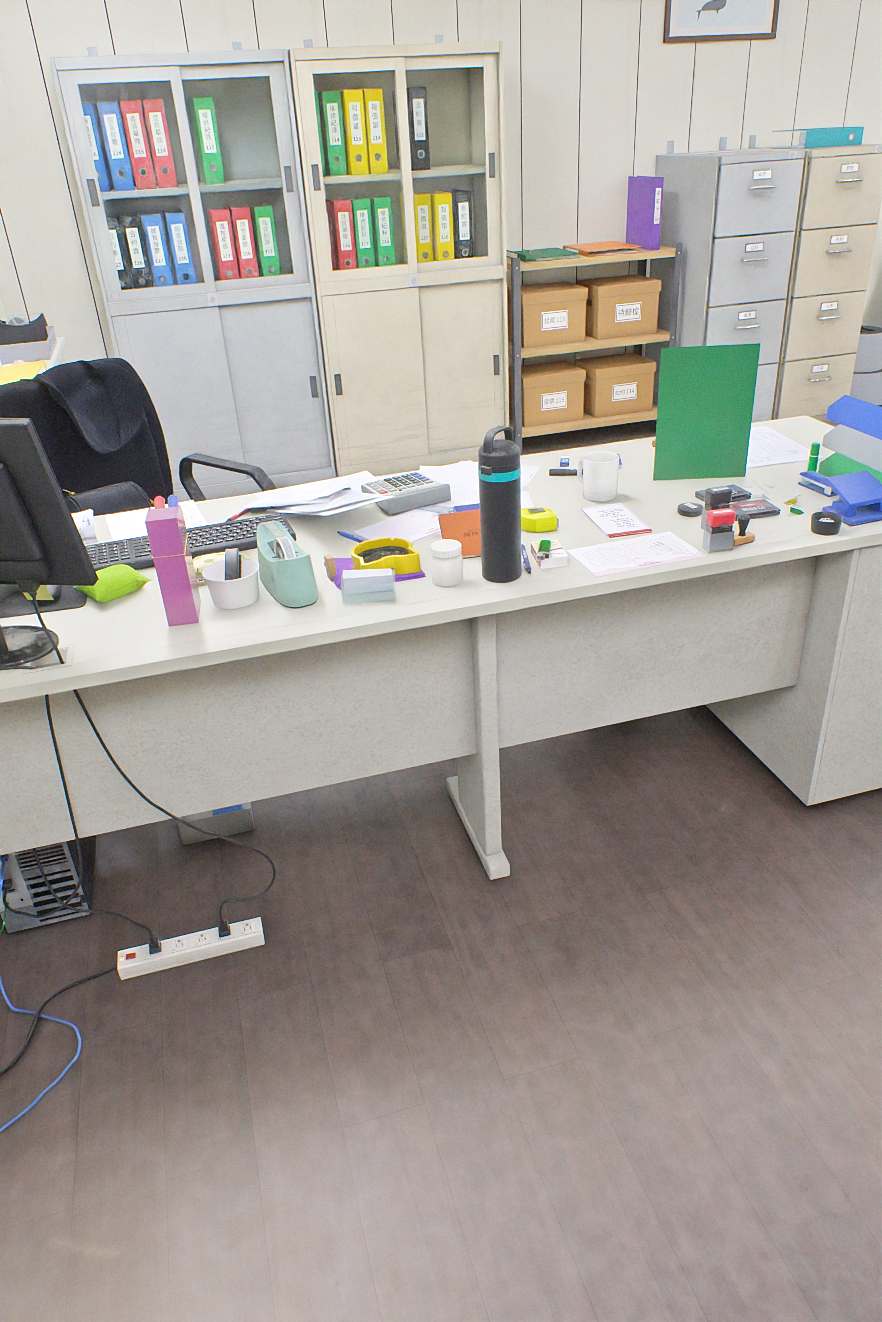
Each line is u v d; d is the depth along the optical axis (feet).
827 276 15.178
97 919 6.842
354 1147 5.211
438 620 5.582
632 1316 4.410
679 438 7.163
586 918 6.611
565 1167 5.052
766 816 7.464
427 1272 4.624
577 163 15.189
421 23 13.651
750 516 6.538
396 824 7.605
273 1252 4.743
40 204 13.381
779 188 14.257
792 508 6.594
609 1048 5.682
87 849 7.149
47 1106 5.529
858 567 6.371
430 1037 5.814
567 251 14.966
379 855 7.292
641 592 6.391
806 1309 4.399
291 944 6.537
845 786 7.419
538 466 7.760
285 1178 5.076
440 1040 5.791
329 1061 5.700
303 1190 5.014
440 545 5.795
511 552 5.752
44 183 13.275
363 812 7.760
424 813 7.709
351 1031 5.882
